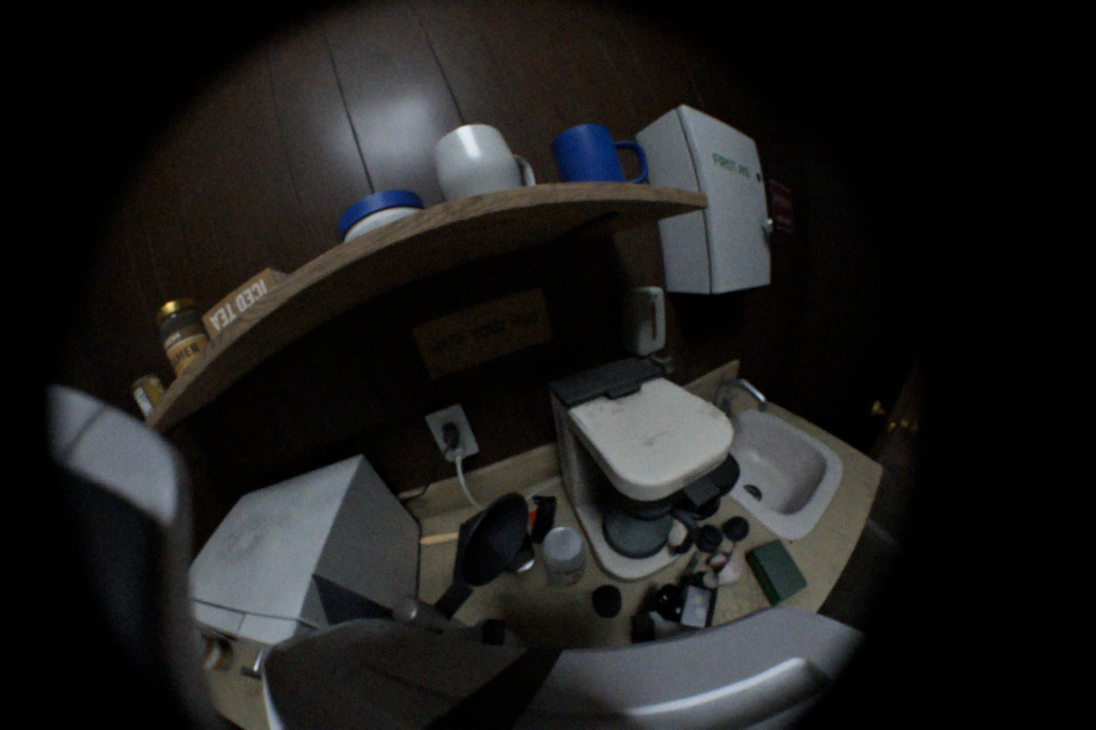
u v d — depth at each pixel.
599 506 0.385
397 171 0.232
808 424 0.283
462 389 0.417
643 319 0.345
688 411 0.205
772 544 0.171
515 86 0.171
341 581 0.209
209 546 0.229
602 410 0.264
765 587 0.142
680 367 0.482
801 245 0.332
